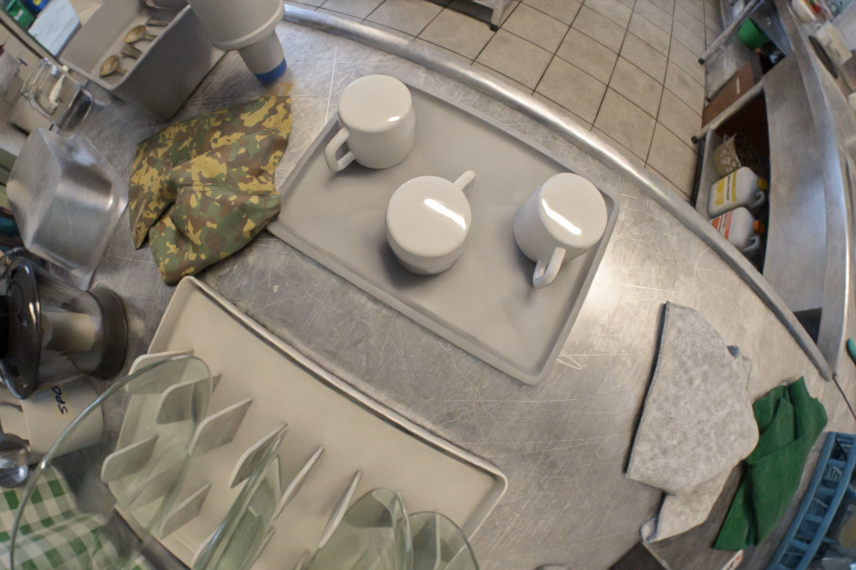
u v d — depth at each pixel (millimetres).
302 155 326
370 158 300
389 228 248
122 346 285
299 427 281
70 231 260
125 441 260
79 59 288
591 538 263
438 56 333
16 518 93
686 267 309
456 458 278
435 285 302
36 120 1184
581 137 319
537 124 333
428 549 219
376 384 292
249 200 279
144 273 307
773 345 293
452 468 276
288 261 309
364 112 261
